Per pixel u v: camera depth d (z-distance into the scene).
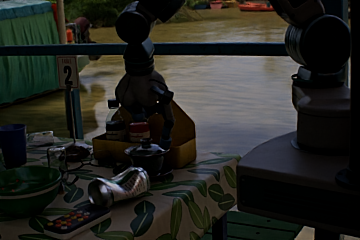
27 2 9.714
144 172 1.105
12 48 2.236
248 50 1.753
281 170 0.840
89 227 0.970
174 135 1.363
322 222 0.798
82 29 11.649
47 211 1.061
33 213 1.029
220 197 1.264
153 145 1.214
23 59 9.151
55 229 0.933
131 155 1.185
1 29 8.740
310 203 0.804
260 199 0.860
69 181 1.234
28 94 9.317
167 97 1.052
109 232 0.953
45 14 9.647
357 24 0.708
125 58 1.081
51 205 1.092
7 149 1.350
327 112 0.895
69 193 1.157
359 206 0.754
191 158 1.317
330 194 0.779
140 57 1.074
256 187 0.860
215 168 1.270
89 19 32.389
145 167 1.196
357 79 0.724
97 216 0.987
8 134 1.337
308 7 1.036
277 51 1.708
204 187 1.191
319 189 0.791
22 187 1.116
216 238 1.399
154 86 1.100
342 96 0.951
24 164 1.382
